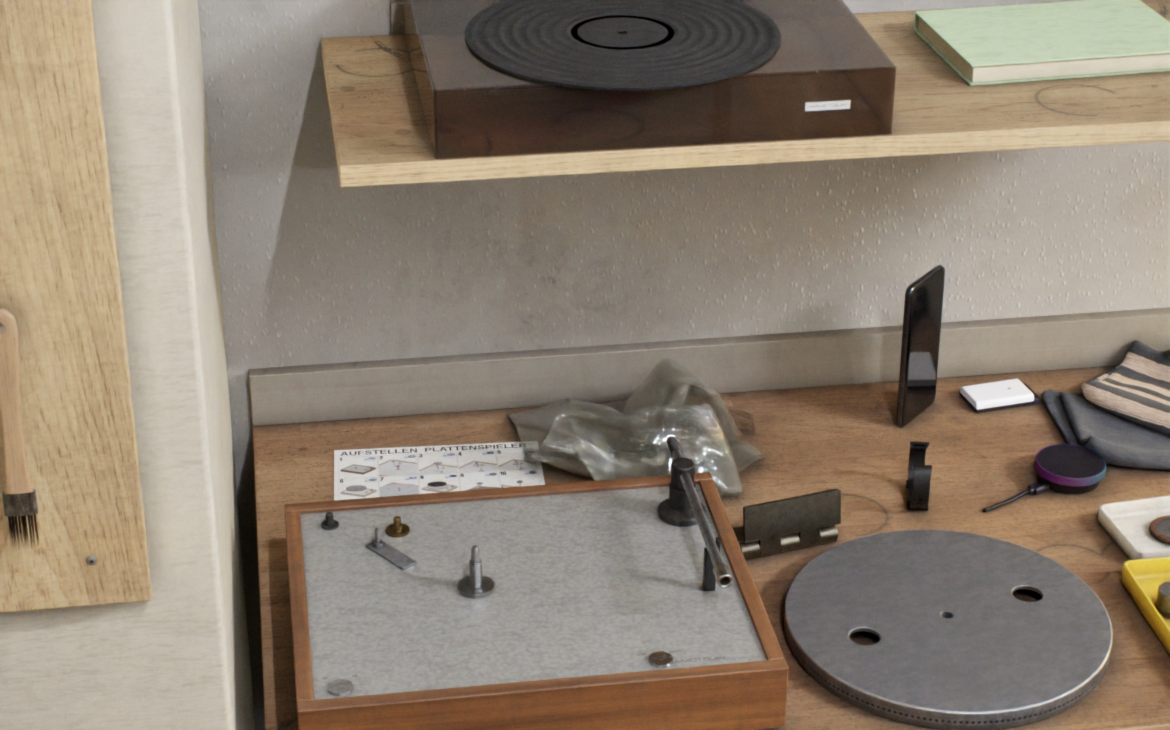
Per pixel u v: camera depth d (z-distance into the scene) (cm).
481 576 190.9
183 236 152.8
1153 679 192.5
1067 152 233.7
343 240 225.6
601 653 183.2
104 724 170.1
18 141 145.6
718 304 235.6
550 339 234.4
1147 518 215.7
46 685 167.7
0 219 147.9
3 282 149.9
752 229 232.1
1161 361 240.8
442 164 186.7
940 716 185.3
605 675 179.8
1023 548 207.6
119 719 170.1
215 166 219.8
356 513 202.7
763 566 208.3
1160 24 212.3
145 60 146.7
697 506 194.3
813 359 238.4
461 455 226.5
